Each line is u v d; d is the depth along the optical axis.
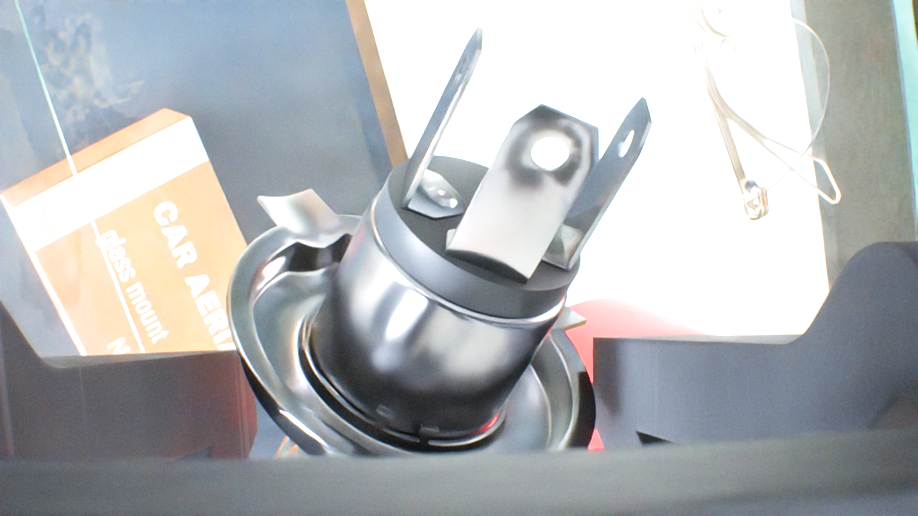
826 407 0.069
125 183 0.524
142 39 0.557
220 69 0.583
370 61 0.630
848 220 0.330
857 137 0.325
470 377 0.109
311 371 0.115
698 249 0.447
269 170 0.611
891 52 0.326
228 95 0.589
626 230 0.487
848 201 0.328
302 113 0.614
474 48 0.099
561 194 0.099
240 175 0.602
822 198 0.327
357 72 0.625
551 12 0.467
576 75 0.471
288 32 0.598
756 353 0.081
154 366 0.094
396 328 0.107
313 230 0.130
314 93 0.615
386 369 0.109
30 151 0.539
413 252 0.104
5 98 0.526
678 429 0.099
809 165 0.372
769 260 0.411
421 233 0.104
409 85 0.611
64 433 0.074
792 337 0.089
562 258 0.110
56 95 0.539
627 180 0.471
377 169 0.646
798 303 0.406
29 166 0.540
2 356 0.065
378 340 0.108
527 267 0.104
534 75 0.499
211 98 0.584
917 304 0.058
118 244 0.529
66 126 0.546
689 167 0.431
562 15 0.461
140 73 0.560
